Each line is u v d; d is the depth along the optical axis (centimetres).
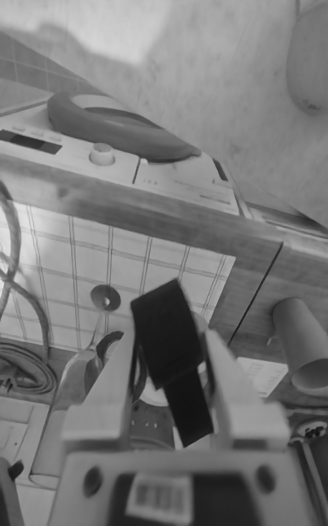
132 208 29.6
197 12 30.2
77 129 47.5
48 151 39.1
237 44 31.8
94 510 6.6
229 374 11.1
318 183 41.6
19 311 42.0
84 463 7.5
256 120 36.7
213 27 31.0
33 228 32.0
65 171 30.8
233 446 8.8
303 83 30.9
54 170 30.3
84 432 8.5
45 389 57.4
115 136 46.8
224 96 35.2
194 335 11.2
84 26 31.6
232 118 36.7
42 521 48.6
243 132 37.7
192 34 31.5
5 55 95.0
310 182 41.5
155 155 50.8
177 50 32.5
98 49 32.9
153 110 36.7
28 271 36.5
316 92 29.5
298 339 31.3
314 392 46.4
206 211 31.9
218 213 32.4
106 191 29.3
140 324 11.3
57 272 36.3
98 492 6.9
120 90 35.5
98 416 9.0
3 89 88.8
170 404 17.6
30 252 34.4
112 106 75.0
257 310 38.6
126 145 47.6
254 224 32.6
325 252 32.4
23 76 98.8
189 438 18.9
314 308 37.7
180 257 33.4
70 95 59.7
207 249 32.5
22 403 63.3
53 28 31.8
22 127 42.2
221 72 33.6
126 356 12.1
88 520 6.4
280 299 37.0
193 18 30.6
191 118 37.0
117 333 42.0
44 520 48.8
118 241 32.3
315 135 37.4
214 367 11.5
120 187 31.1
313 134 37.3
